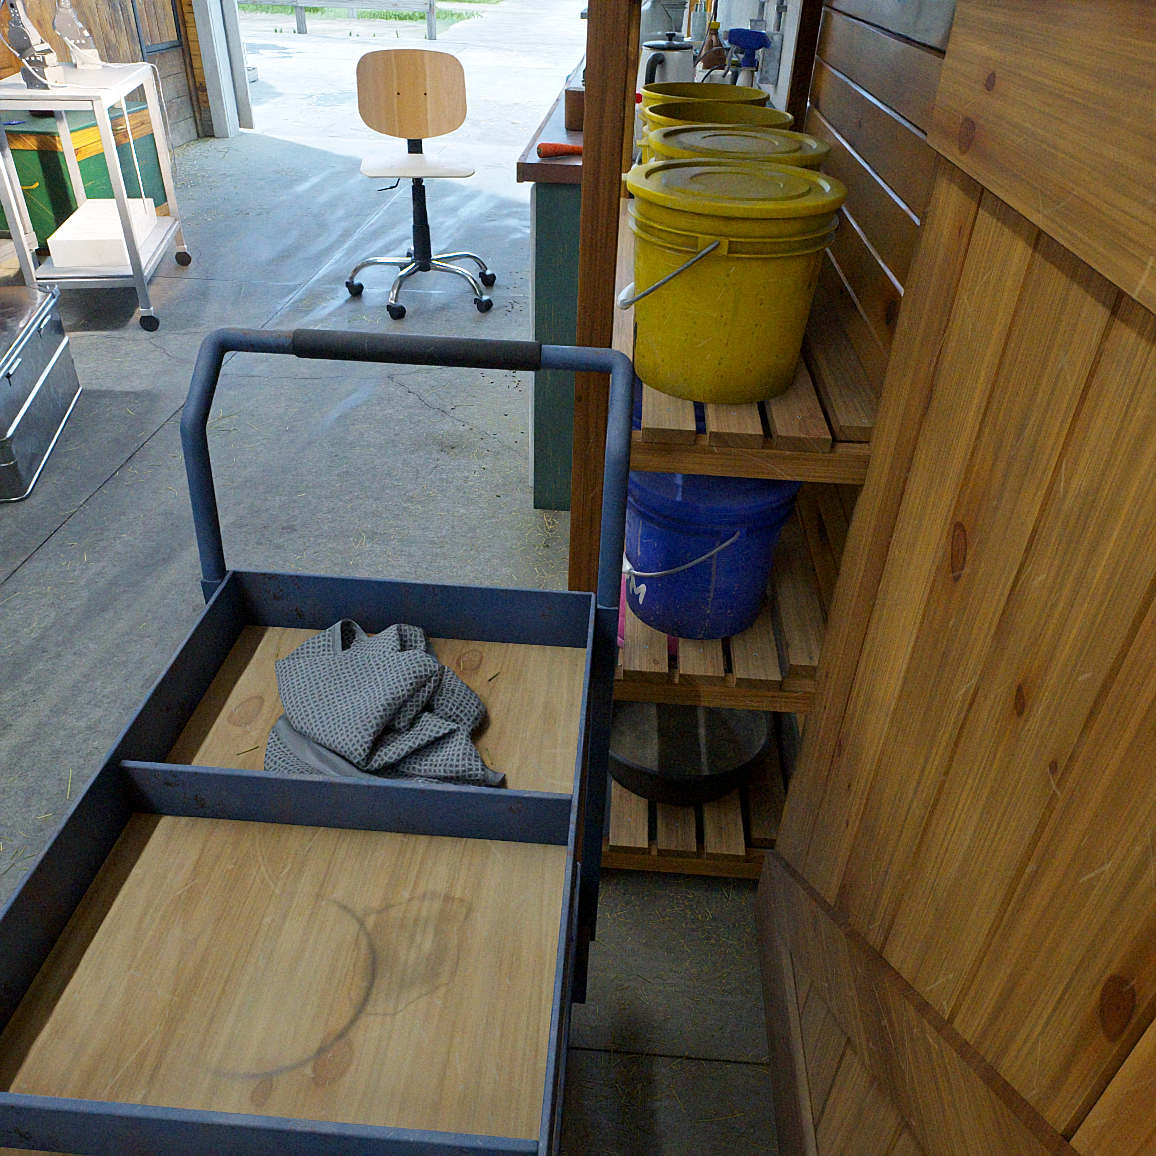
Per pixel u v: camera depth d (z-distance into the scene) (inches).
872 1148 34.68
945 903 29.14
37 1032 26.47
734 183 43.59
